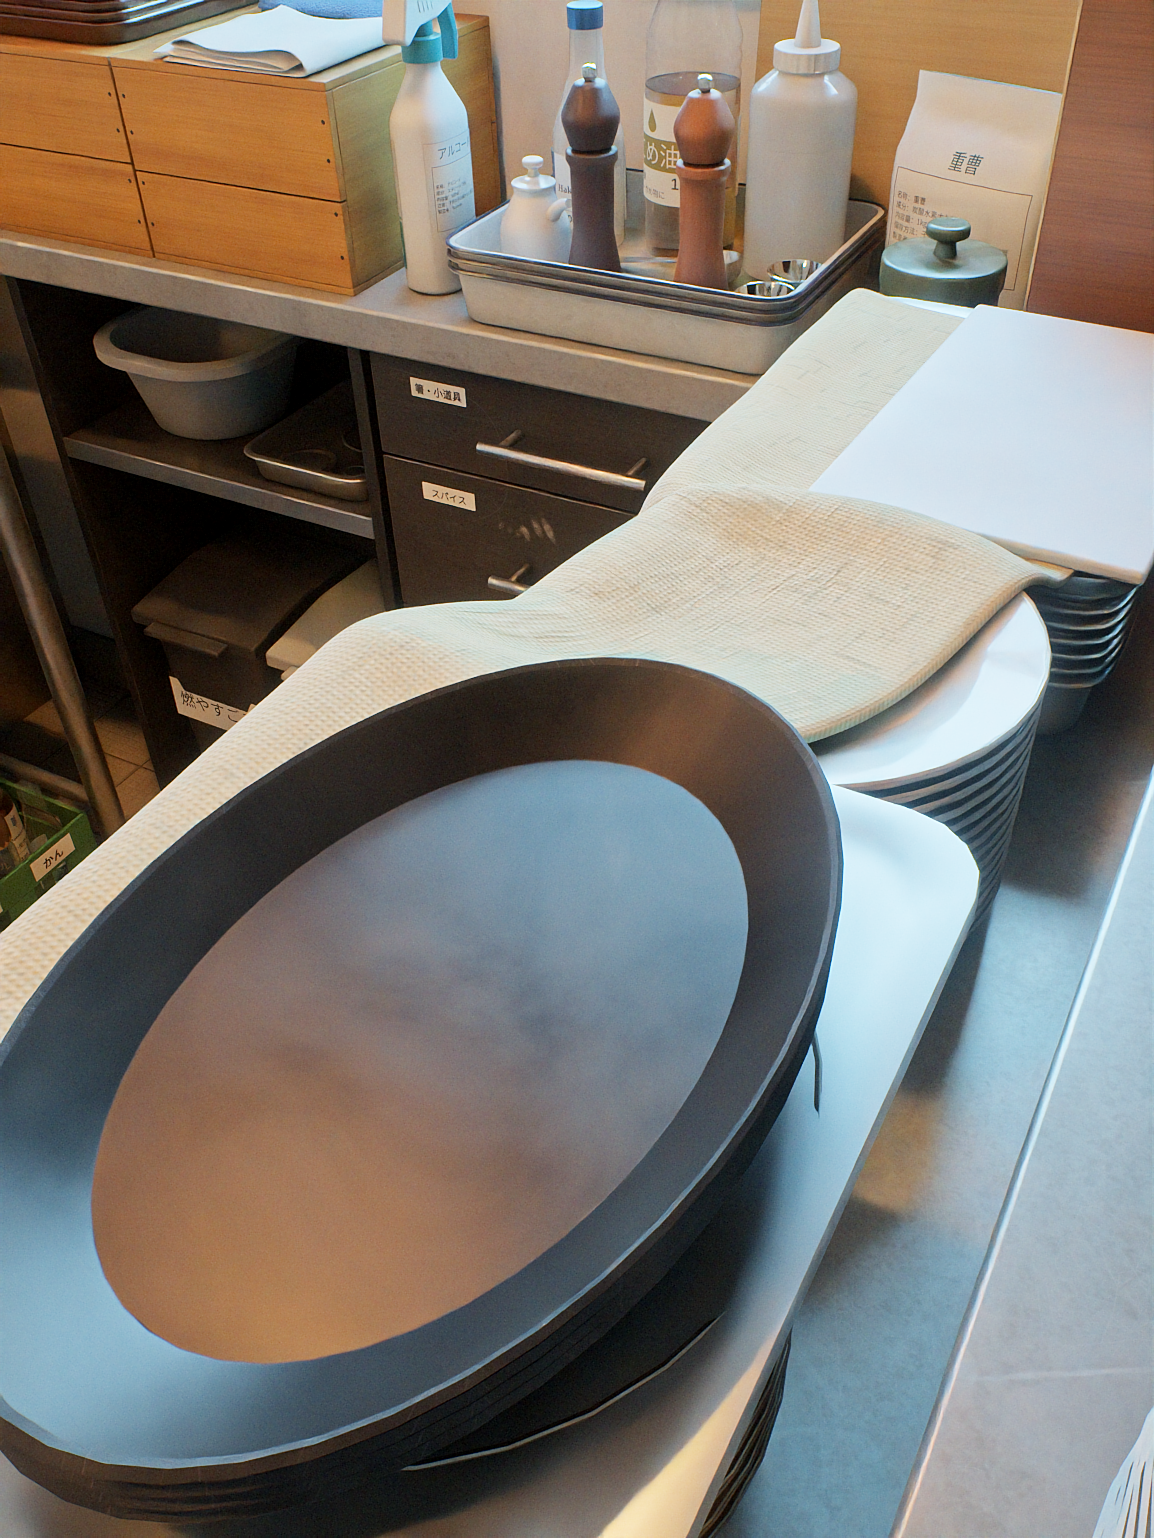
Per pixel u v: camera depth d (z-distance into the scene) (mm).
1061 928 624
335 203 1192
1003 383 783
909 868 412
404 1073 326
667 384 1112
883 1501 437
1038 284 898
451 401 1260
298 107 1152
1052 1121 375
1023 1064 567
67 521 2127
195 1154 309
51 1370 260
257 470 1490
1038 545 647
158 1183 304
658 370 1109
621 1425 288
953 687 559
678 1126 311
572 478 1246
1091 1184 360
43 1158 301
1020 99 1017
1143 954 420
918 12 1119
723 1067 321
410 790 400
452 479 1317
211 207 1261
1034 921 628
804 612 599
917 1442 451
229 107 1186
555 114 1344
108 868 405
